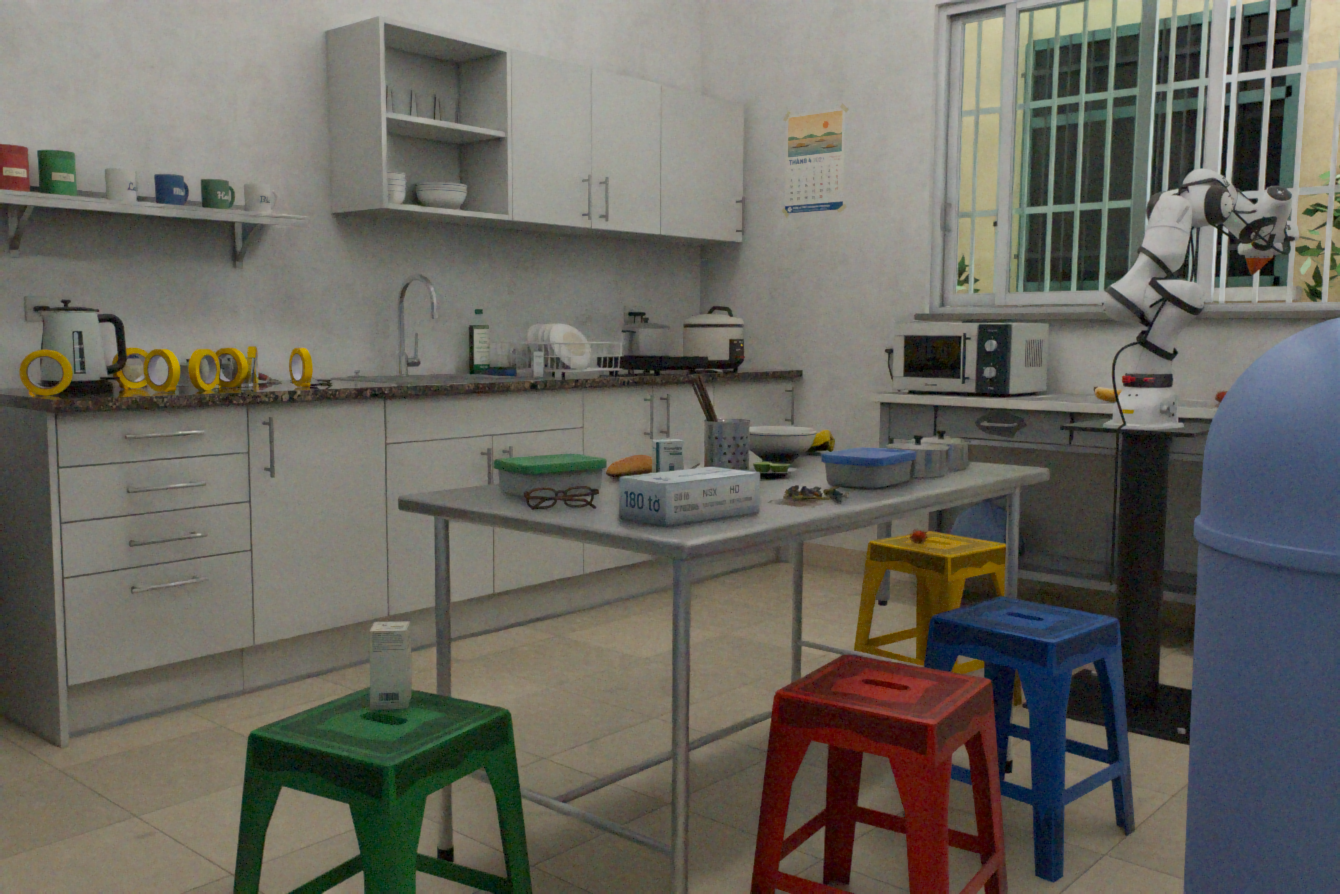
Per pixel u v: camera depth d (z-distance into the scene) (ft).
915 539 10.518
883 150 15.685
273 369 12.686
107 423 9.592
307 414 10.951
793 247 16.754
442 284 14.295
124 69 11.316
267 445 10.668
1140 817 8.250
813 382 16.687
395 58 13.453
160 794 8.571
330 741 5.473
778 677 11.462
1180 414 11.873
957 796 8.582
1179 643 12.827
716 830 7.972
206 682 10.617
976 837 6.692
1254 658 5.284
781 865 7.462
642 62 16.664
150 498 9.899
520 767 9.099
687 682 6.013
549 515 6.500
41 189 10.472
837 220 16.236
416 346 13.757
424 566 12.088
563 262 15.779
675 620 5.977
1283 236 11.668
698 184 16.236
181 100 11.745
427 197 13.339
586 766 9.116
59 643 9.434
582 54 15.783
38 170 10.495
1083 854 7.660
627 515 6.356
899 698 6.144
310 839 7.818
